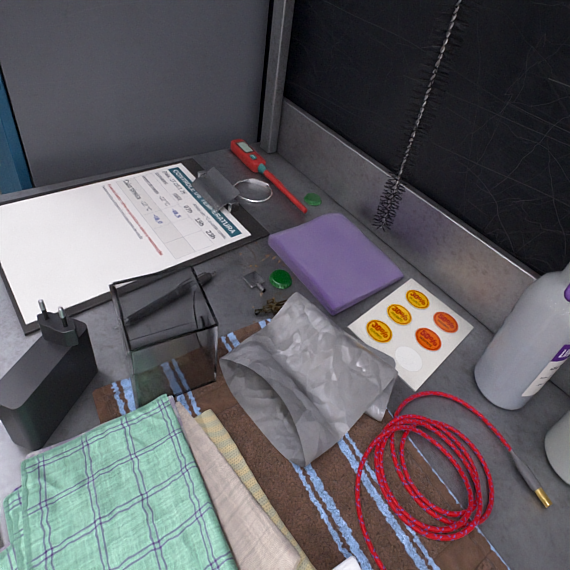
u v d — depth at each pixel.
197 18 0.621
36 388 0.301
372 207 0.618
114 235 0.516
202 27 0.634
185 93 0.675
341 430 0.377
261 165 0.691
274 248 0.555
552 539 0.346
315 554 0.303
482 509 0.354
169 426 0.337
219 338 0.430
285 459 0.350
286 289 0.508
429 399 0.427
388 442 0.379
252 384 0.395
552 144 0.419
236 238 0.556
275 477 0.338
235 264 0.525
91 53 0.554
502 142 0.458
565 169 0.416
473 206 0.507
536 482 0.371
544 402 0.452
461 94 0.478
